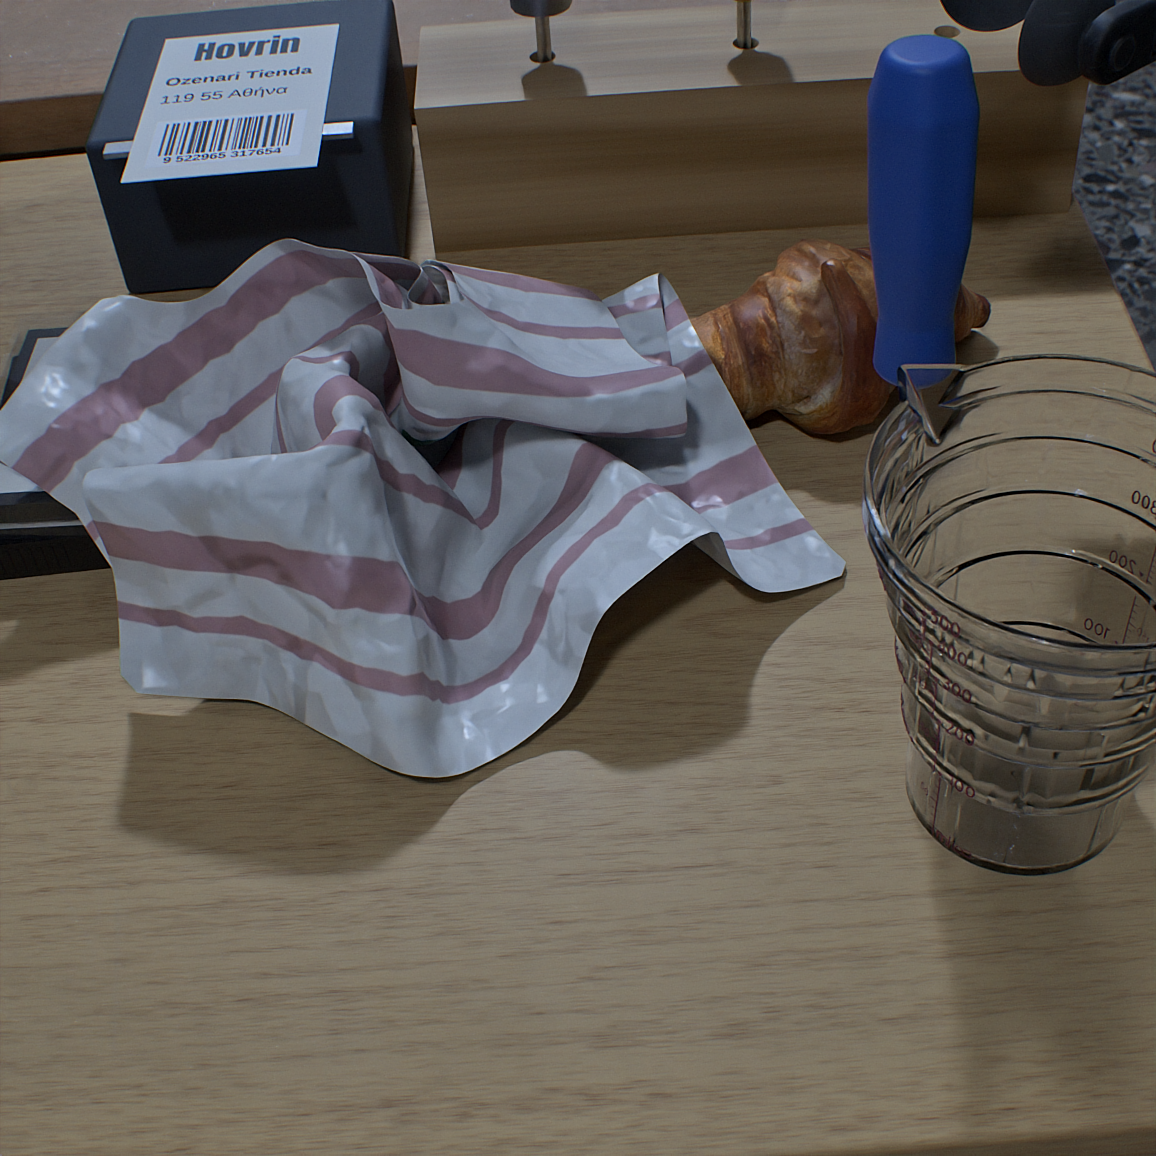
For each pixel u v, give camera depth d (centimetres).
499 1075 43.6
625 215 69.1
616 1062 43.6
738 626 54.2
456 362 52.1
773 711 51.7
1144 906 45.9
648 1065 43.5
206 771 51.3
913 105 42.2
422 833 49.2
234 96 65.5
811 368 57.9
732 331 58.5
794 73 65.3
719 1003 44.7
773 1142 41.8
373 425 51.2
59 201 75.0
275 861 48.8
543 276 68.4
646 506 51.8
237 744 52.0
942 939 45.6
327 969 46.1
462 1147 42.2
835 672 52.6
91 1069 44.3
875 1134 41.7
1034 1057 42.9
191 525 49.0
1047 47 48.5
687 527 50.9
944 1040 43.5
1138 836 47.6
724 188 68.3
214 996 45.7
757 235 69.6
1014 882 46.8
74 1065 44.4
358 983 45.7
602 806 49.5
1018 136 66.9
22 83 79.1
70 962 46.7
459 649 53.4
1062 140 67.1
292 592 49.5
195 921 47.4
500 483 57.6
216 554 49.7
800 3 69.5
